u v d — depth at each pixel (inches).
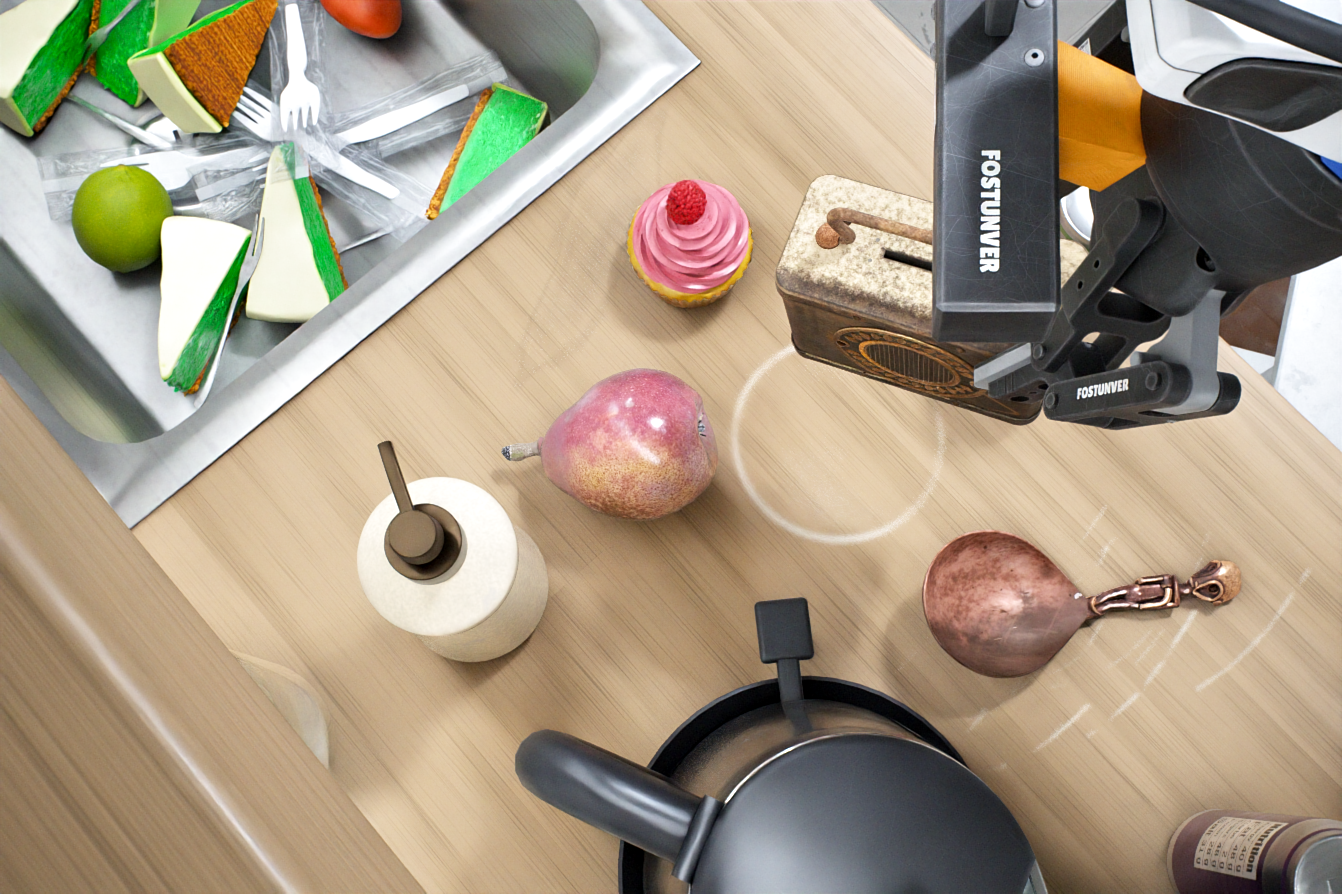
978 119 13.32
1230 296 14.66
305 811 3.58
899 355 20.09
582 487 24.99
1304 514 26.88
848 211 18.24
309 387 27.52
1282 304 65.18
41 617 3.25
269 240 32.29
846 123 28.85
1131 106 13.89
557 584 26.58
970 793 17.28
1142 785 25.68
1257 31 10.45
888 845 16.98
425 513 19.92
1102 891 25.24
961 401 21.28
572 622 26.40
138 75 33.43
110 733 3.18
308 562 26.69
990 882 16.96
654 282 26.77
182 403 33.93
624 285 28.01
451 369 27.60
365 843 3.88
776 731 19.93
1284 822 21.51
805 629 24.76
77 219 32.67
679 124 28.85
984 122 13.30
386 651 26.28
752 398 27.45
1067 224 22.78
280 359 27.55
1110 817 25.54
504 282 28.03
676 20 29.42
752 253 28.17
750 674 26.16
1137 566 26.64
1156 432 27.27
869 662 26.21
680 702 26.04
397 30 35.65
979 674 26.16
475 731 25.92
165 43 33.99
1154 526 26.82
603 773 17.86
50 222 35.05
